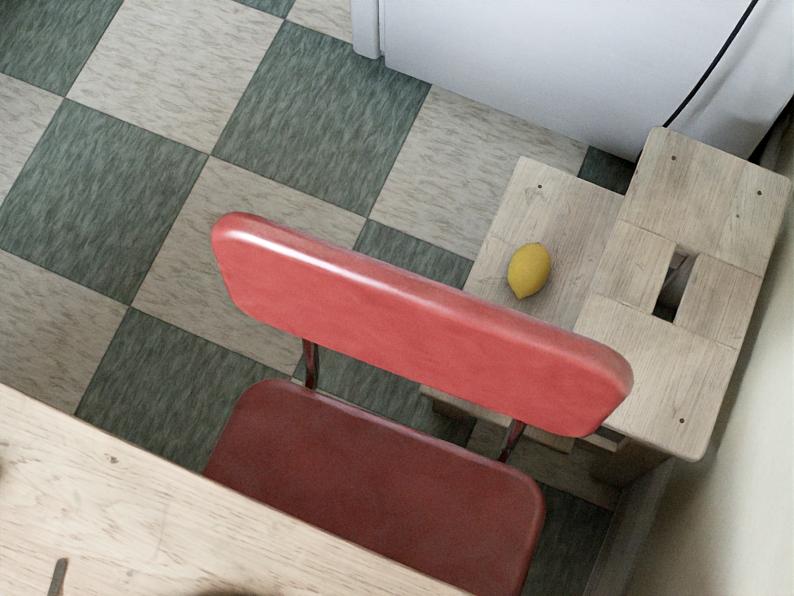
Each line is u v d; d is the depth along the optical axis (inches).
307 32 76.55
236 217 35.84
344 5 77.29
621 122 67.73
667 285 67.24
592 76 64.25
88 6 77.20
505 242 61.71
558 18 60.18
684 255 62.44
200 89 75.03
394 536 47.79
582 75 64.62
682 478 55.63
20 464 37.22
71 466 37.23
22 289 70.25
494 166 73.34
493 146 73.81
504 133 74.14
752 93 58.72
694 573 44.50
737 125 62.32
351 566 36.28
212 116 74.36
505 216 62.22
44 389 68.13
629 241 51.91
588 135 71.05
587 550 65.32
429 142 73.86
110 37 76.36
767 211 52.50
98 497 36.90
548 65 65.20
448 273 70.89
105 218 71.89
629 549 58.80
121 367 68.66
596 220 62.20
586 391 35.89
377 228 71.84
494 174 73.15
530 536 47.91
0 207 72.14
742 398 49.37
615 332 50.46
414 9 65.62
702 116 63.08
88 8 77.14
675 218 52.31
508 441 48.30
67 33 76.46
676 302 69.11
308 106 74.65
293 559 36.33
